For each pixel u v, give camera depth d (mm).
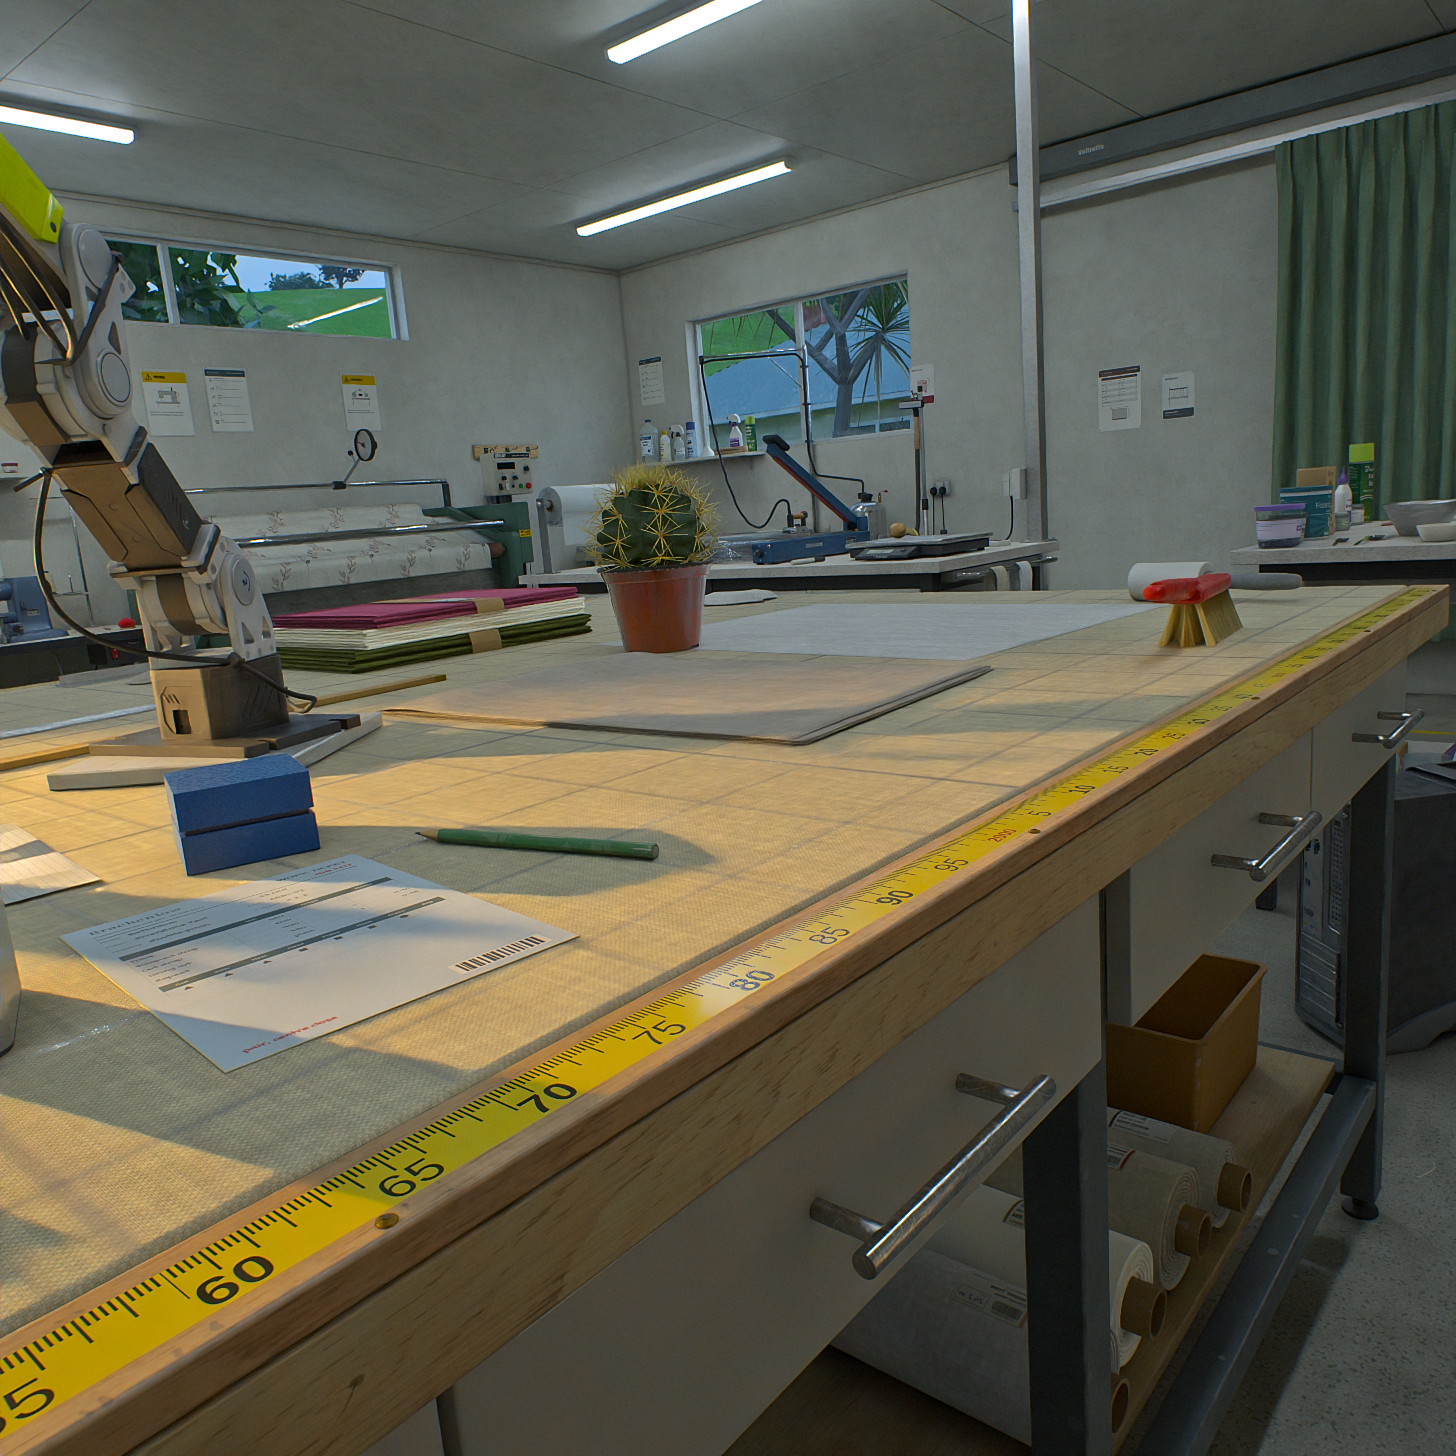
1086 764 699
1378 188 4693
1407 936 2044
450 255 6659
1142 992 782
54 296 605
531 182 5521
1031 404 3611
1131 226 5506
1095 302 5686
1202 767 753
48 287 599
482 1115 340
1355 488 3256
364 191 5448
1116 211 5537
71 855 677
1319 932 2115
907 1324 1031
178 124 4400
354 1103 353
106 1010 441
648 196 5930
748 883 528
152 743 910
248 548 5038
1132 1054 1441
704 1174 381
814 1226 490
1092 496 5889
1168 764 702
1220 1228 1266
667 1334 419
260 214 5688
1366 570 2493
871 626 1518
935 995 495
